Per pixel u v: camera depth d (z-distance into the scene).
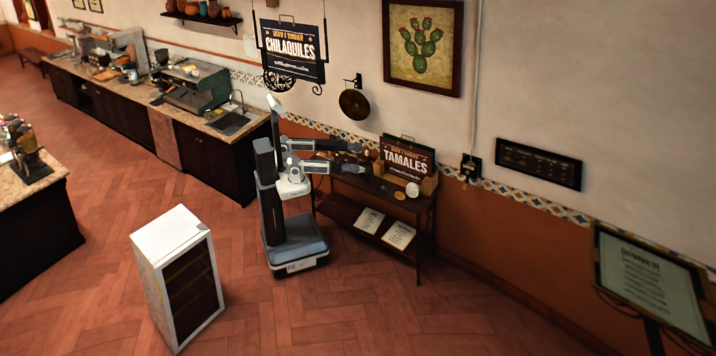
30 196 3.873
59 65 7.264
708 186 2.463
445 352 3.028
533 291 3.240
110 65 6.850
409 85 3.334
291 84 3.936
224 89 4.967
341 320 3.253
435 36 3.077
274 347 3.126
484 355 3.026
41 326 3.586
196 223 3.266
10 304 3.838
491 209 3.227
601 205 2.746
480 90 2.995
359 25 3.526
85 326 3.497
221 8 4.753
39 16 9.347
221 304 3.404
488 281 3.446
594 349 3.129
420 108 3.376
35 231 3.980
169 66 5.143
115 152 5.988
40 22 9.379
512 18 2.705
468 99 3.077
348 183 3.611
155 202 4.835
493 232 3.280
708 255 2.590
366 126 3.820
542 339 3.136
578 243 2.913
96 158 5.895
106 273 3.945
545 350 3.088
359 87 3.724
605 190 2.701
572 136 2.696
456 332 3.132
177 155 5.239
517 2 2.657
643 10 2.315
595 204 2.762
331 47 3.810
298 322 3.274
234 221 4.394
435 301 3.329
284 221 3.963
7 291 3.882
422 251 3.429
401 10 3.197
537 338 3.137
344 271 3.658
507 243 3.233
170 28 5.659
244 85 4.888
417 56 3.226
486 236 3.332
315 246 3.671
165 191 5.006
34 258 4.009
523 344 3.098
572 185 2.774
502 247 3.272
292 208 4.478
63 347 3.395
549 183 2.882
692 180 2.480
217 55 5.061
